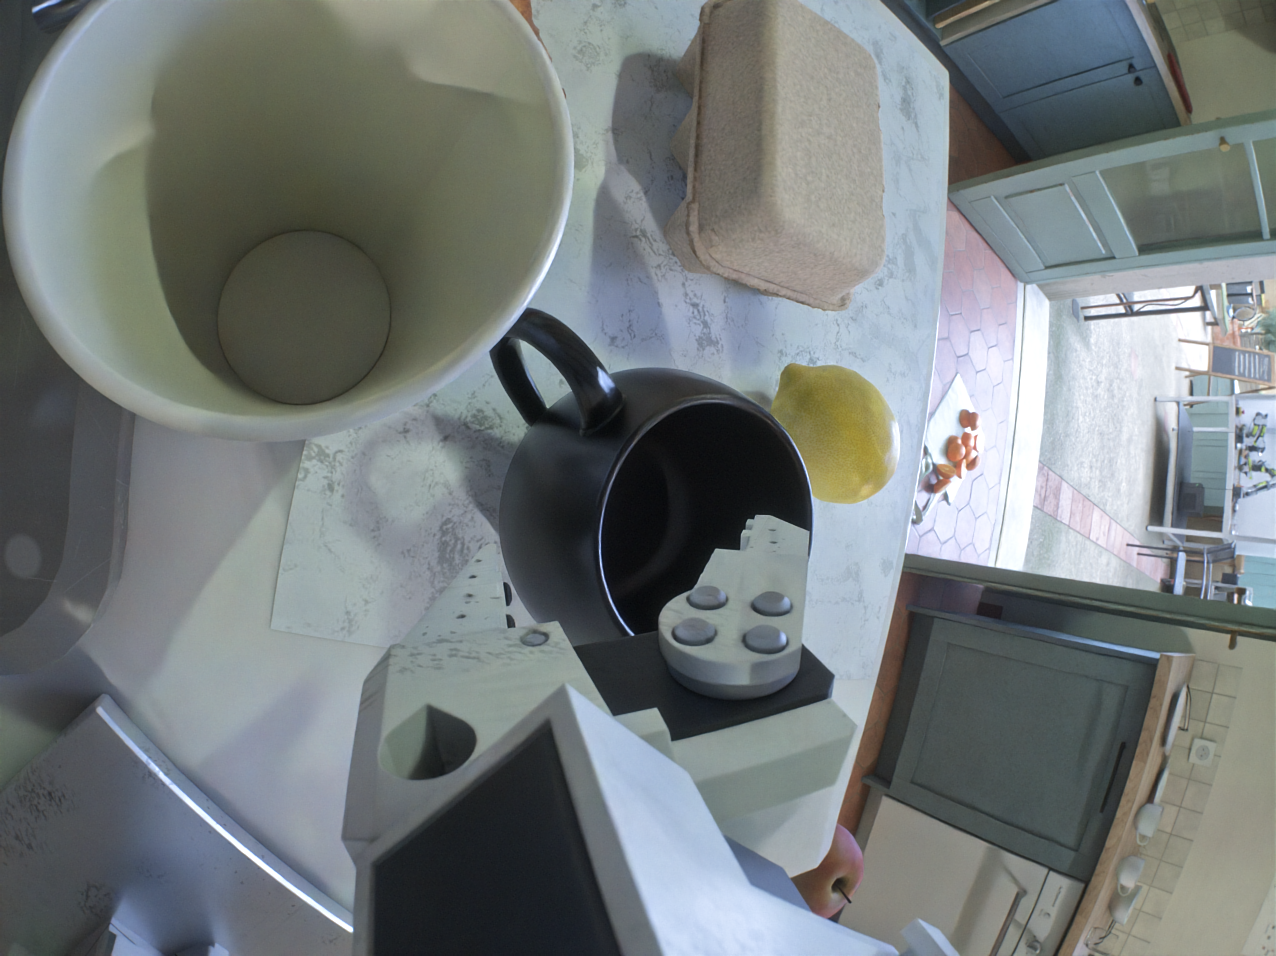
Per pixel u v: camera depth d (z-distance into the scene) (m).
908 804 1.705
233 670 0.174
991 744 1.534
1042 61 1.667
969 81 1.986
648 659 0.089
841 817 1.835
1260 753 1.178
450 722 0.071
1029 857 1.310
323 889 0.189
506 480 0.192
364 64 0.100
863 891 1.705
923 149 0.373
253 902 0.162
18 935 0.105
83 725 0.133
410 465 0.207
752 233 0.212
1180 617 1.082
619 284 0.248
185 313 0.126
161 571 0.160
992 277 2.190
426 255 0.150
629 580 0.251
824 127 0.215
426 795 0.057
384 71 0.102
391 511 0.204
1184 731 1.314
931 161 0.379
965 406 2.056
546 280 0.231
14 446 0.107
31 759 0.129
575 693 0.050
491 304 0.092
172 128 0.085
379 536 0.202
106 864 0.132
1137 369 3.653
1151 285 2.061
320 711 0.192
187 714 0.164
